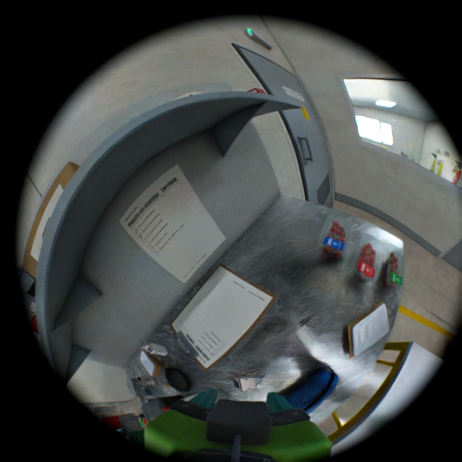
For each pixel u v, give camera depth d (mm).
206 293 386
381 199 852
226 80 126
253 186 457
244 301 329
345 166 1072
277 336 228
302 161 655
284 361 184
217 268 437
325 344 173
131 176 169
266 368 183
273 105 140
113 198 154
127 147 50
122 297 222
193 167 288
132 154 78
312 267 321
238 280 379
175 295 380
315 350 174
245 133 334
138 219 233
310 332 214
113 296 191
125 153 58
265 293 325
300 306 270
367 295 189
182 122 98
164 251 316
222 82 130
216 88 139
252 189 459
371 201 1055
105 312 147
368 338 98
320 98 373
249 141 361
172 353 254
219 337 276
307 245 370
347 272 262
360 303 190
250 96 80
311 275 309
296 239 400
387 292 143
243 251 450
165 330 329
